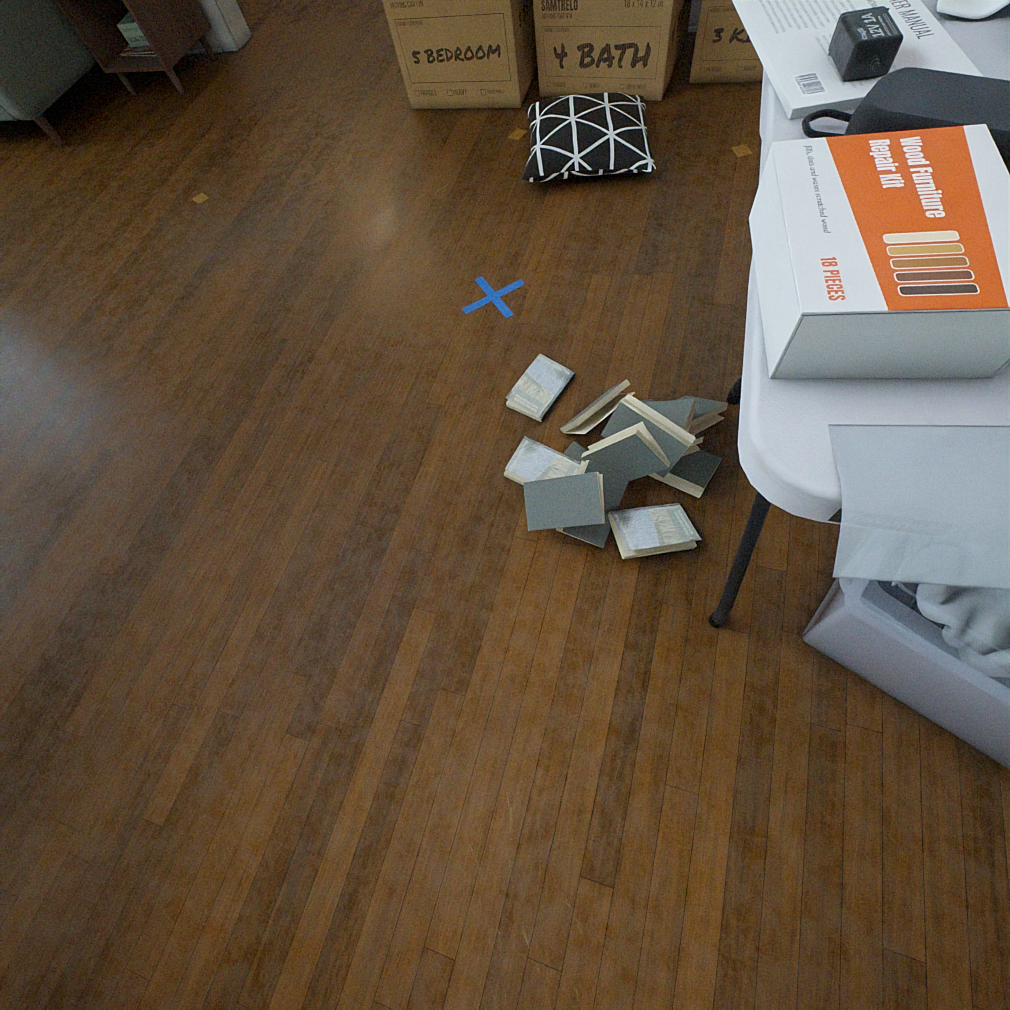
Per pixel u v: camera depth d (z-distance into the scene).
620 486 1.125
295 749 1.046
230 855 0.979
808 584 1.035
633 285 1.461
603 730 0.976
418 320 1.531
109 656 1.202
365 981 0.864
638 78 1.789
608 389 1.317
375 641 1.120
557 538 1.160
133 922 0.955
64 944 0.956
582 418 1.178
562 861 0.896
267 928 0.919
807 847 0.853
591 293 1.473
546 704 1.011
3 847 1.049
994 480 0.339
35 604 1.297
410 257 1.663
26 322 1.826
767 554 1.073
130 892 0.977
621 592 1.085
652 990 0.805
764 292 0.421
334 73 2.291
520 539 1.173
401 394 1.415
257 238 1.835
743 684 0.973
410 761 1.003
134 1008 0.897
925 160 0.383
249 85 2.366
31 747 1.133
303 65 2.371
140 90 2.520
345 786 1.001
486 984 0.839
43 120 2.276
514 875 0.897
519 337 1.441
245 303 1.688
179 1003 0.890
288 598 1.197
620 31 1.693
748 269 1.422
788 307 0.364
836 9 0.588
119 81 2.604
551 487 1.086
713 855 0.867
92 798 1.065
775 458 0.371
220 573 1.254
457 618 1.114
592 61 1.795
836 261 0.354
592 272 1.508
